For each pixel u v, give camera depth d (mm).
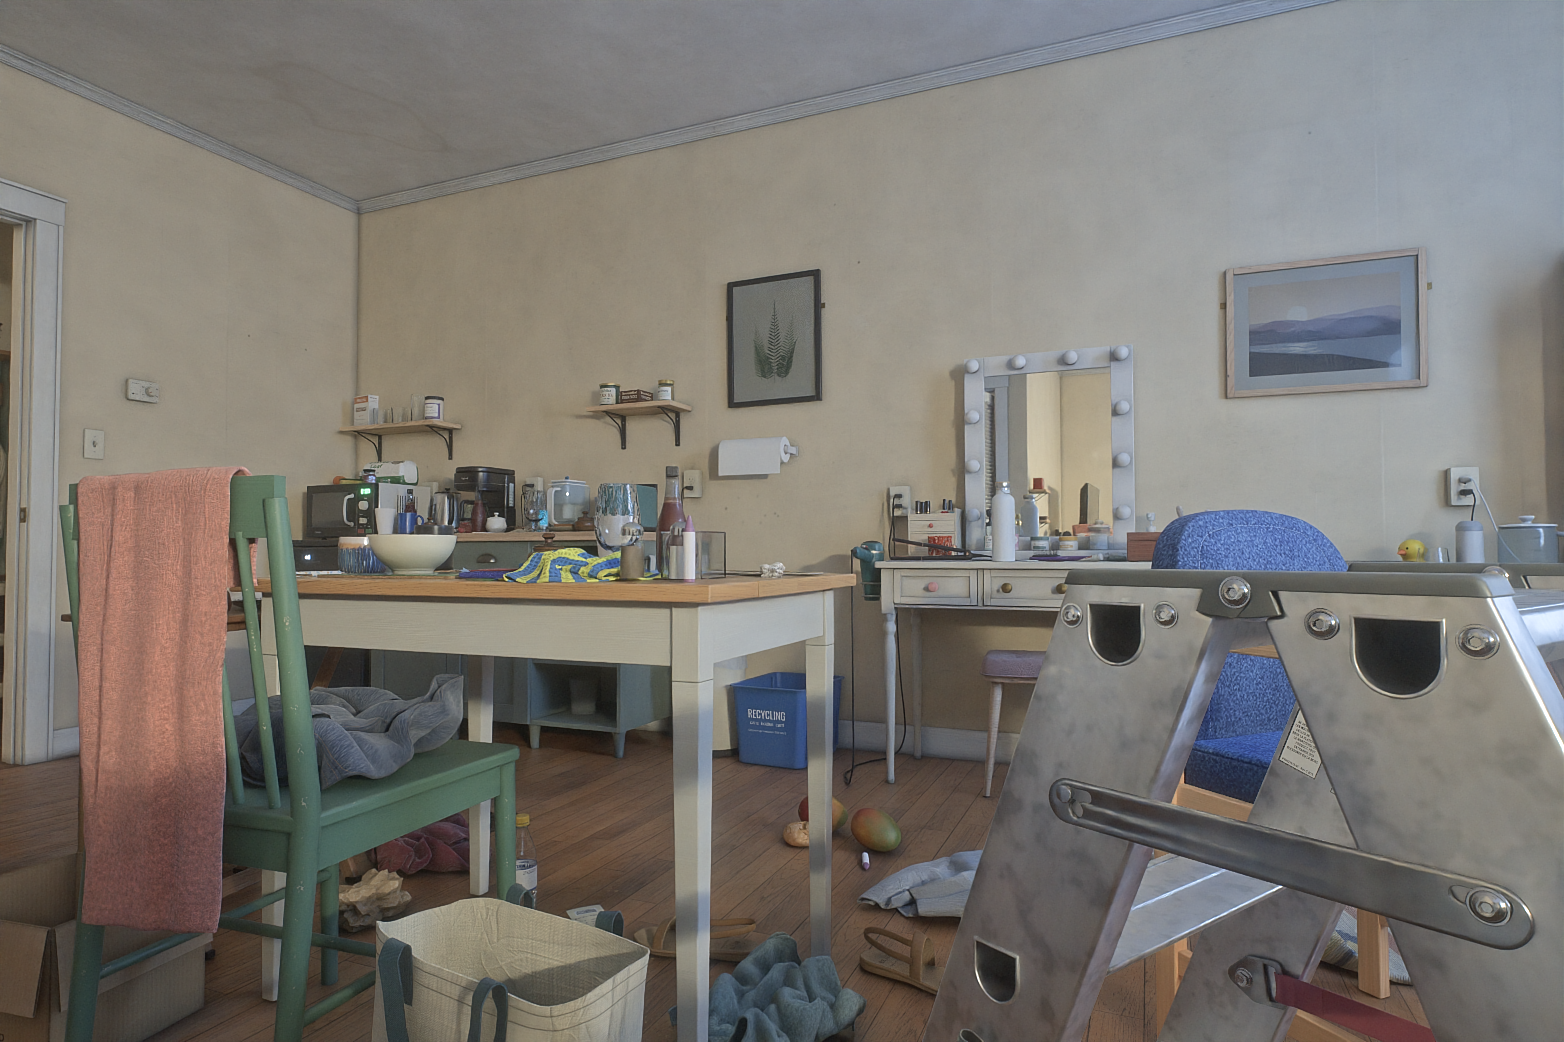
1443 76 2733
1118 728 486
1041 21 3035
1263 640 560
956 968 580
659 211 3875
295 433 4266
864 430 3466
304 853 1072
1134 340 3074
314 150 3991
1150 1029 1417
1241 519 1489
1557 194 2612
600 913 1112
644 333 3890
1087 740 502
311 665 3909
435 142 3916
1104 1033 1406
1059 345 3176
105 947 1326
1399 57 2781
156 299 3675
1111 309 3107
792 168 3621
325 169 4189
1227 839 432
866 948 1709
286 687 1061
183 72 3341
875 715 3418
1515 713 344
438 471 4356
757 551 3640
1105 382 3034
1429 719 368
